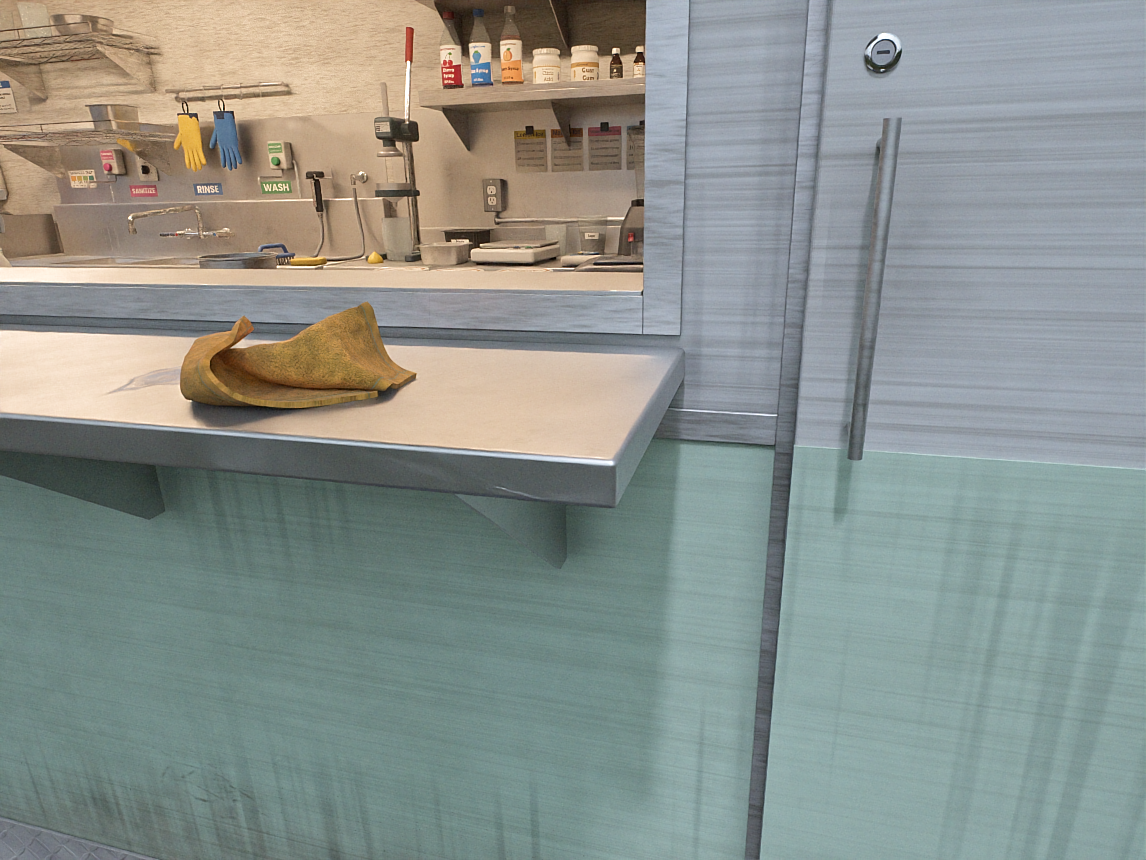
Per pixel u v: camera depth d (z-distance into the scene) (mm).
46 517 956
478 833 930
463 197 2837
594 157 2653
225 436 445
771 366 639
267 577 884
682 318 646
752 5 554
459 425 443
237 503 858
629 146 2609
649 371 564
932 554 610
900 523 609
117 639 998
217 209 3091
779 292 617
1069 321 530
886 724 674
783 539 684
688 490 698
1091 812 647
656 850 858
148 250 3254
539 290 673
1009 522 585
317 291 732
